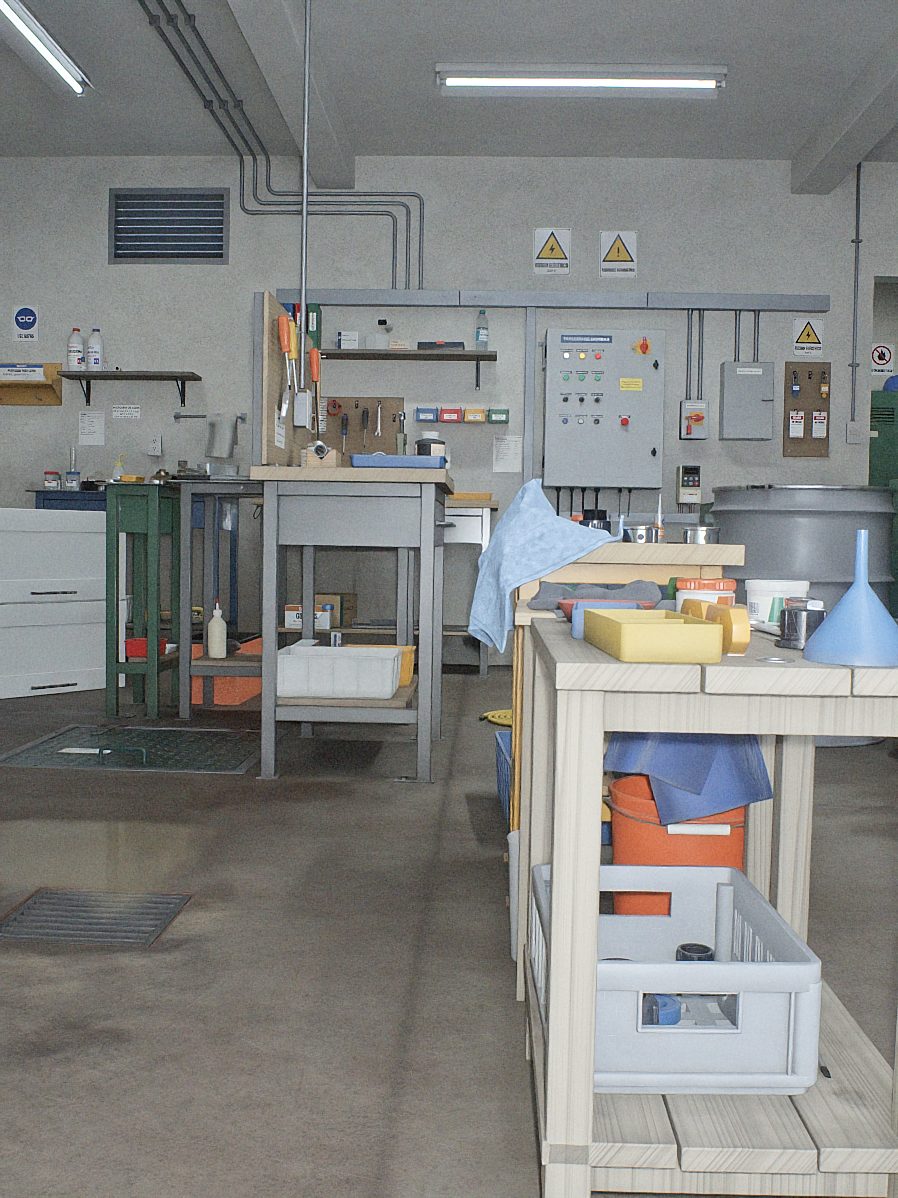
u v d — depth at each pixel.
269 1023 1.580
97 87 5.268
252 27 4.220
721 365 6.141
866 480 6.177
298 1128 1.295
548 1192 1.006
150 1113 1.321
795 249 6.133
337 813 2.817
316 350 3.718
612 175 6.148
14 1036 1.516
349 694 3.264
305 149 3.524
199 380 6.258
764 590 1.426
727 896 1.392
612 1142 1.003
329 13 4.495
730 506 4.005
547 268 6.181
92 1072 1.420
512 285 6.195
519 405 6.225
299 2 4.335
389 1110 1.342
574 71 4.921
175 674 4.570
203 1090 1.381
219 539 6.317
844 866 2.411
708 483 6.208
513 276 6.193
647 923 1.410
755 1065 1.089
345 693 3.264
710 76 4.873
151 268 6.259
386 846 2.520
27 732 3.882
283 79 4.706
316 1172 1.204
